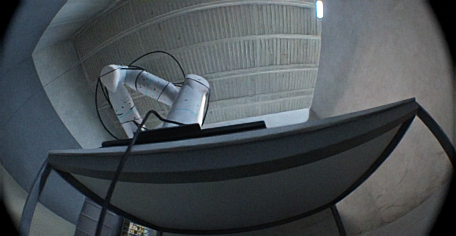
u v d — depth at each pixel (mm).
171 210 534
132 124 543
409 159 407
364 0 532
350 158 368
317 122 242
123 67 526
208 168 213
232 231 979
